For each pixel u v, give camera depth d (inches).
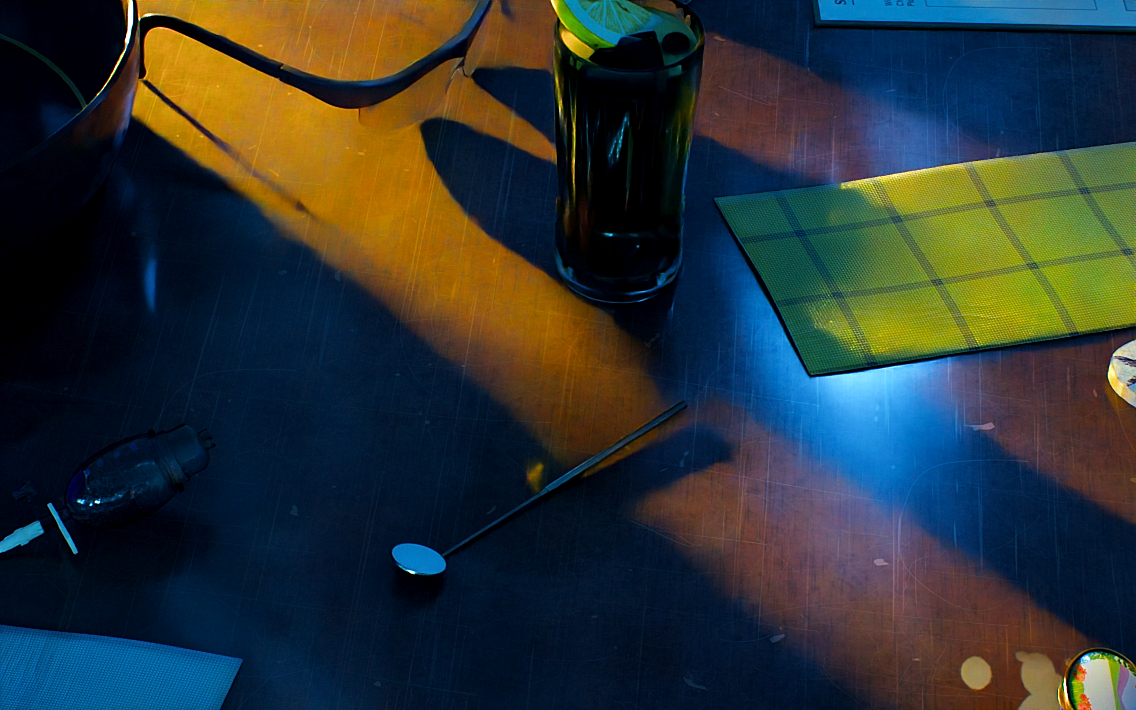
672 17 59.54
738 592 55.25
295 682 53.11
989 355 60.64
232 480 57.01
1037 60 68.67
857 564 55.92
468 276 61.93
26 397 58.58
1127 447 58.68
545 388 59.36
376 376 59.45
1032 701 53.39
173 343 59.98
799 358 60.35
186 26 64.74
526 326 60.78
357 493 56.87
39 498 56.43
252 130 65.49
